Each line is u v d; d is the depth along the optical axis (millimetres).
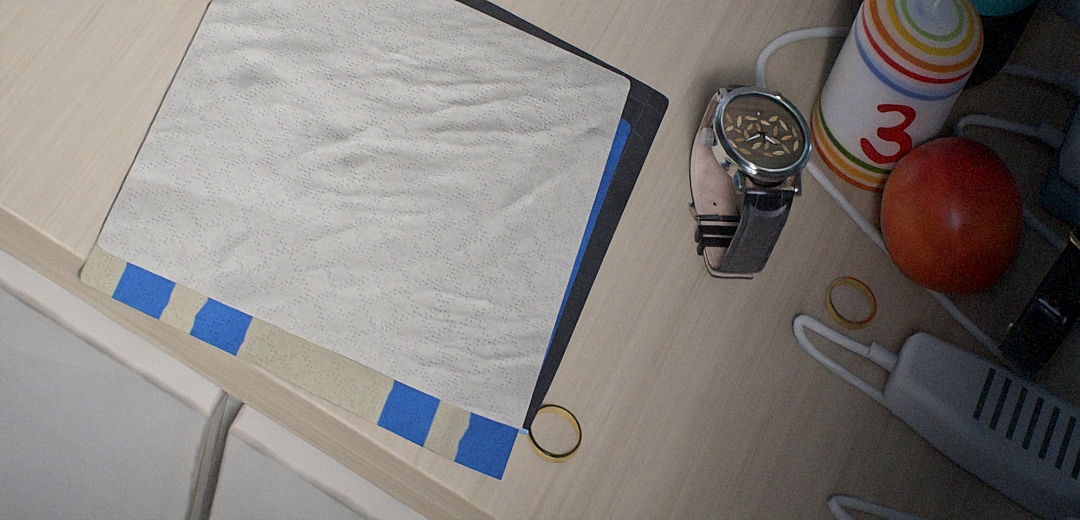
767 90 897
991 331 938
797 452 882
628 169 933
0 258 874
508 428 850
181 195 870
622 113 948
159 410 872
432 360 858
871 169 949
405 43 937
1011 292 951
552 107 938
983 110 1003
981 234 903
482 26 953
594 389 875
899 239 915
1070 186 964
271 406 854
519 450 852
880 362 900
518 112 932
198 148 884
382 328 860
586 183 921
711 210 932
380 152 904
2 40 893
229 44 914
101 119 885
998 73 1017
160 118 887
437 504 845
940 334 930
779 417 889
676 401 881
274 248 868
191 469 888
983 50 970
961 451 887
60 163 870
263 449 859
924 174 909
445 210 897
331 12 936
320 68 919
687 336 899
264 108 902
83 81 893
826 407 897
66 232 854
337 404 842
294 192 884
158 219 862
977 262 907
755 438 881
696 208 931
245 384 853
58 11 908
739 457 874
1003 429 884
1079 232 899
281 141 895
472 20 953
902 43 907
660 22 984
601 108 944
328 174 892
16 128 873
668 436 872
